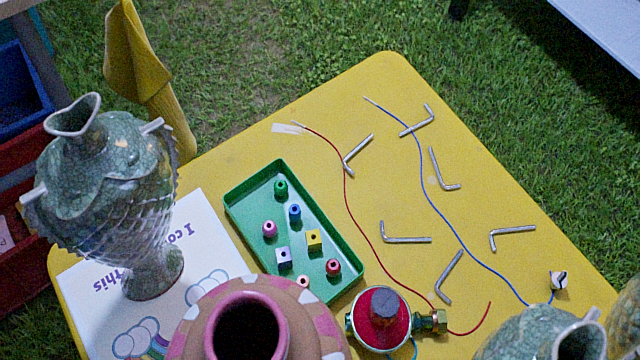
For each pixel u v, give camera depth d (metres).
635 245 1.265
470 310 0.656
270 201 0.725
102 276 0.673
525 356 0.386
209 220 0.712
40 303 1.185
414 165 0.757
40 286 1.178
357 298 0.631
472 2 1.638
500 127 1.398
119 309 0.652
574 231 1.268
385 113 0.801
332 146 0.771
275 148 0.769
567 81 1.471
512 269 0.682
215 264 0.682
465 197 0.733
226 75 1.509
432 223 0.713
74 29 1.583
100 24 1.579
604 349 0.351
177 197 0.729
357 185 0.740
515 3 1.653
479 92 1.487
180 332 0.443
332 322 0.454
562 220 1.296
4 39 1.404
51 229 0.505
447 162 0.760
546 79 1.494
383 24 1.582
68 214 0.464
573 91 1.489
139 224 0.510
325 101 0.811
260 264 0.683
